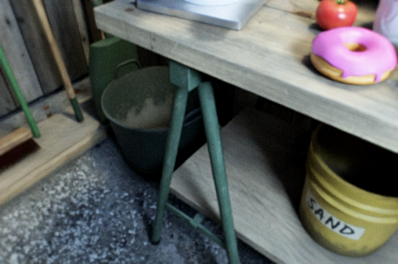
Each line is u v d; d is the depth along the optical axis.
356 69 0.369
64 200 1.225
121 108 1.365
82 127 1.511
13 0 1.358
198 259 1.056
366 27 0.522
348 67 0.371
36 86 1.599
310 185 0.729
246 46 0.465
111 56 1.352
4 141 1.272
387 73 0.389
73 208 1.195
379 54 0.376
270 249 0.766
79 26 1.656
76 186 1.276
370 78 0.377
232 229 0.750
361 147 0.812
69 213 1.183
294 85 0.395
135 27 0.521
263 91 0.428
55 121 1.540
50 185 1.276
